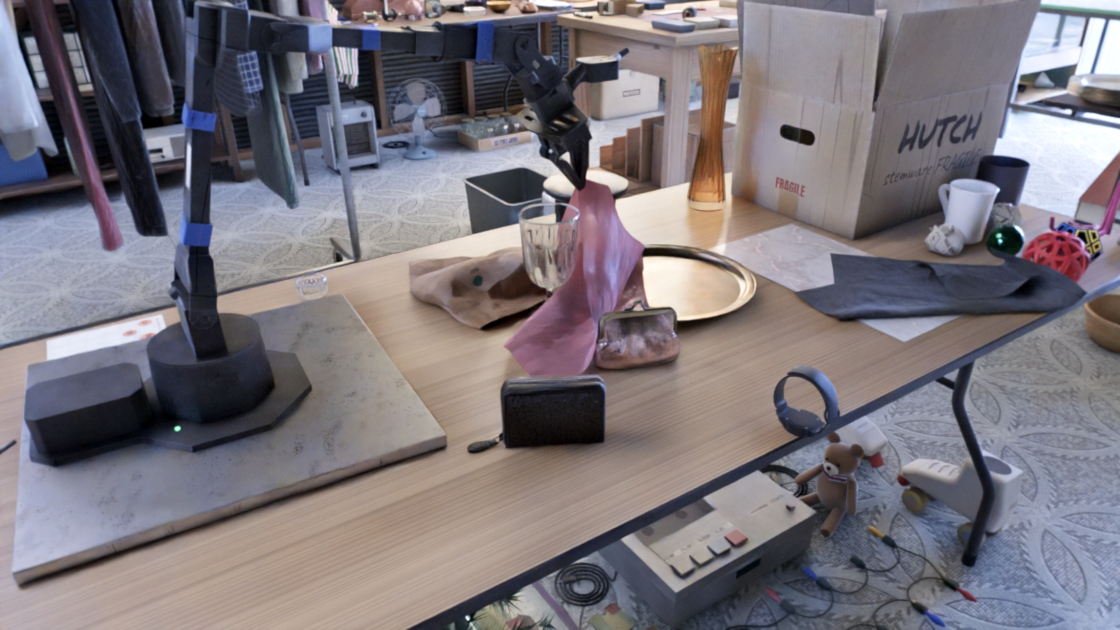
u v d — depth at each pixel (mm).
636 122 5148
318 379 973
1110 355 2465
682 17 3051
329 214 3682
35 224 3623
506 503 791
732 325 1116
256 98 2280
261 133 2482
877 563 1704
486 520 769
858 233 1386
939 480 1767
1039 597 1612
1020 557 1711
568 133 963
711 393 963
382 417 899
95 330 1124
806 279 1244
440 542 743
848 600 1614
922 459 1868
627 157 3419
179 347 881
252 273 3099
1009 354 2478
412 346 1074
